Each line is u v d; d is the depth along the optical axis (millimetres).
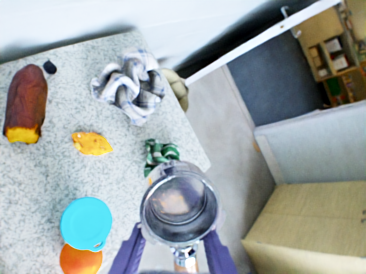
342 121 1715
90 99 461
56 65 428
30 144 373
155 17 605
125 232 451
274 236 1737
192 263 194
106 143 457
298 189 2139
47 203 372
